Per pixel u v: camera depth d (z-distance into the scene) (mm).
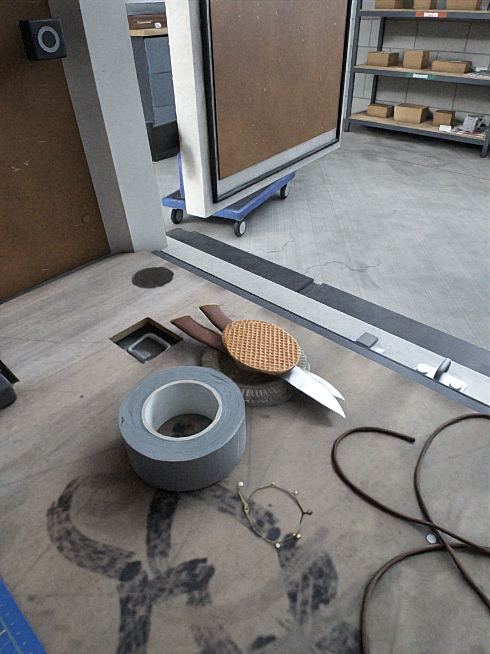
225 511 409
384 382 540
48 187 709
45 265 751
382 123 3776
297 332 625
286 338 563
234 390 466
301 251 2144
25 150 662
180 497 421
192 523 400
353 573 360
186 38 828
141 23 2961
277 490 425
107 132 712
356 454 456
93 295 718
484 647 312
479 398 567
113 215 798
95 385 548
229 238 2280
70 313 678
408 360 631
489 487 419
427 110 3747
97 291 728
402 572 359
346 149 3582
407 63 3527
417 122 3707
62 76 663
